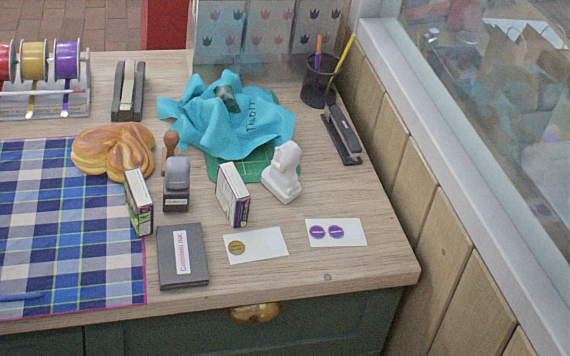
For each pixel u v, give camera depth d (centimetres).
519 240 88.7
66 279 94.8
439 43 177.0
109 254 99.4
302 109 135.8
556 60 133.7
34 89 126.8
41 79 127.8
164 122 127.3
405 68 122.3
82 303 91.8
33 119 123.5
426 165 107.0
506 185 97.8
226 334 107.8
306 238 106.6
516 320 83.4
